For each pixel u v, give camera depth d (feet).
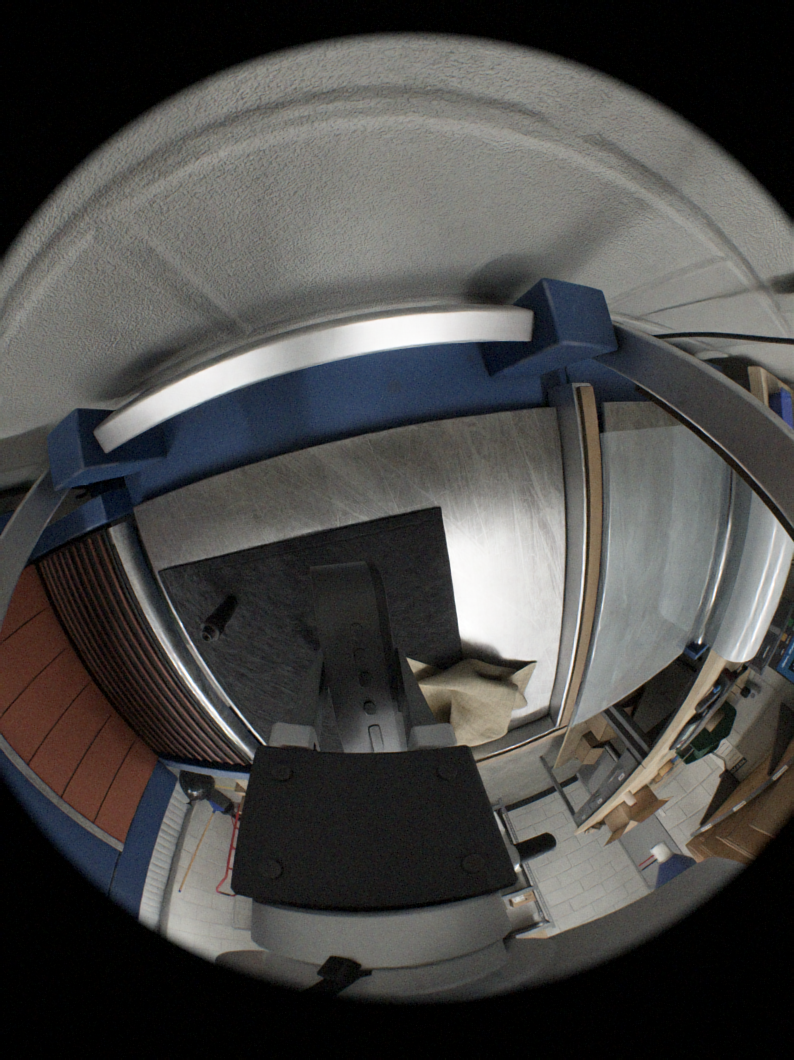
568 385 0.734
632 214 0.225
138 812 0.454
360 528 0.813
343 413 0.786
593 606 0.914
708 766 1.992
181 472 0.740
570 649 1.008
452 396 0.818
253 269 0.384
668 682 3.881
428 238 0.419
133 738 0.772
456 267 0.553
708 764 2.019
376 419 0.805
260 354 0.428
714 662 1.415
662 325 0.816
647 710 4.402
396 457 0.793
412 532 0.839
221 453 0.752
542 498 0.892
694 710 1.720
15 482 0.434
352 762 0.211
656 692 4.208
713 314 0.518
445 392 0.812
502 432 0.818
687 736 1.772
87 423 0.361
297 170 0.171
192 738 0.917
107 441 0.405
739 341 0.655
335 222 0.321
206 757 0.966
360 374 0.764
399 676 0.403
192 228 0.197
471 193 0.274
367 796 0.176
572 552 0.929
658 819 2.580
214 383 0.435
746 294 0.263
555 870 3.708
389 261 0.495
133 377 0.547
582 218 0.295
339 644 0.393
